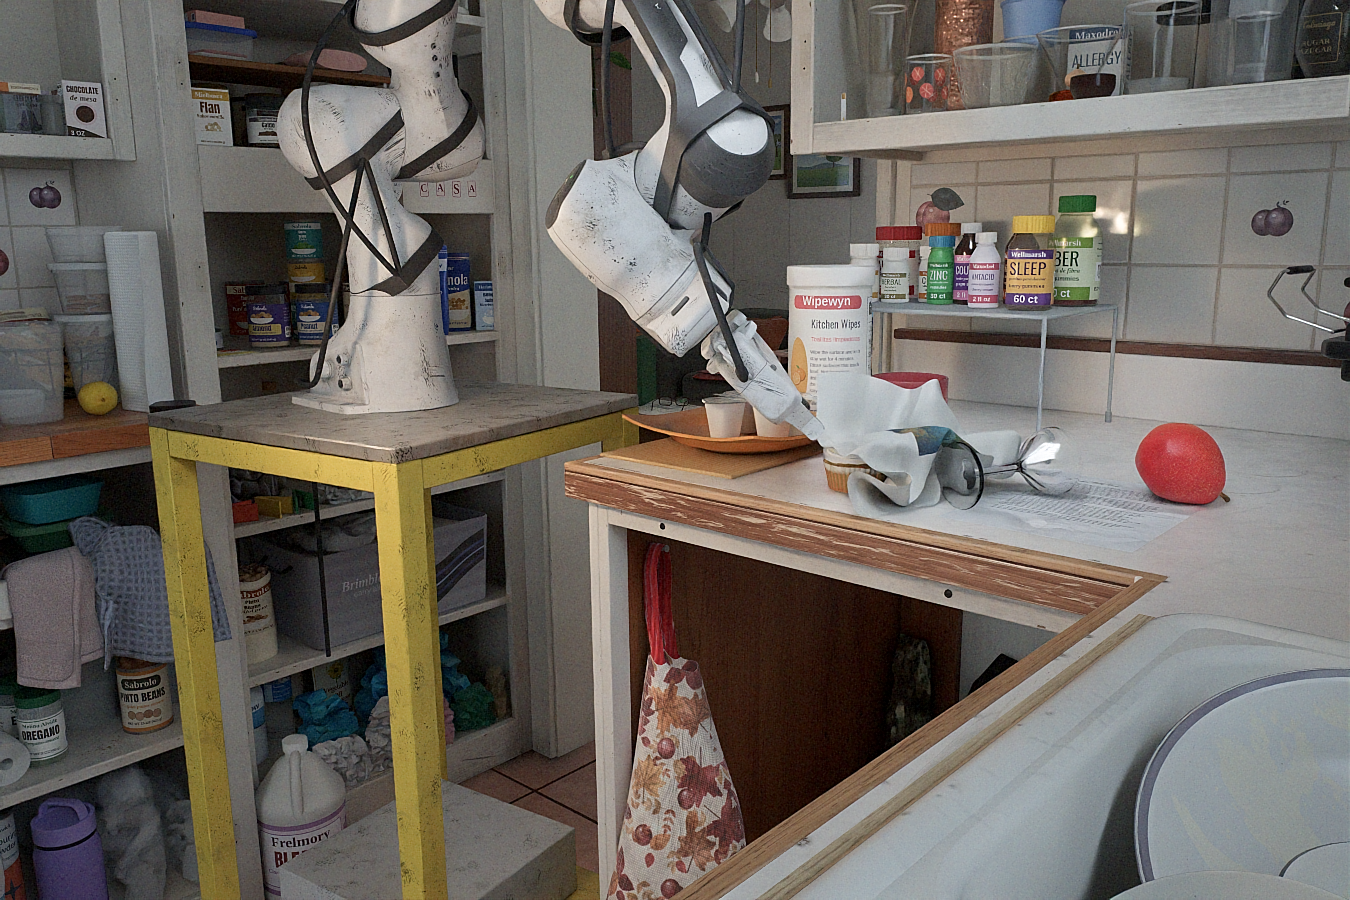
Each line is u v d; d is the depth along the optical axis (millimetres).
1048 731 518
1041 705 547
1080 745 511
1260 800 539
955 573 879
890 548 918
